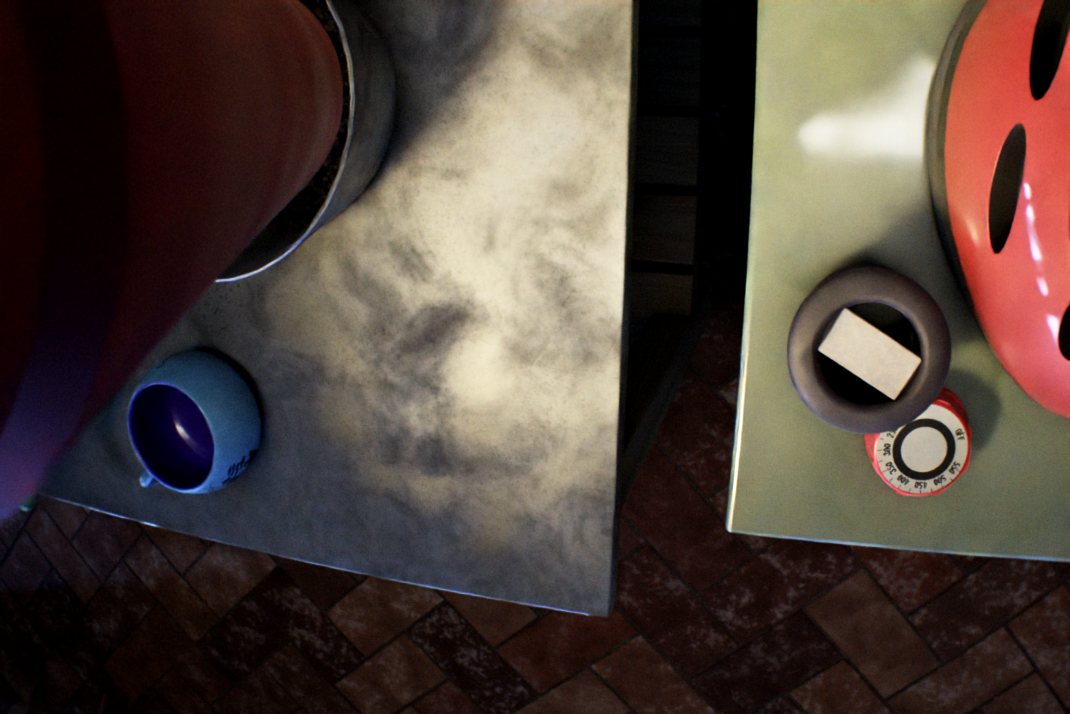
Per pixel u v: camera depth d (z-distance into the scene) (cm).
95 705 221.9
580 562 62.4
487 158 56.2
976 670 148.5
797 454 48.9
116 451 72.2
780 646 157.6
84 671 218.4
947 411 43.4
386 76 53.8
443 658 178.7
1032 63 31.7
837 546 149.4
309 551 68.8
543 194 55.9
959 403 45.1
